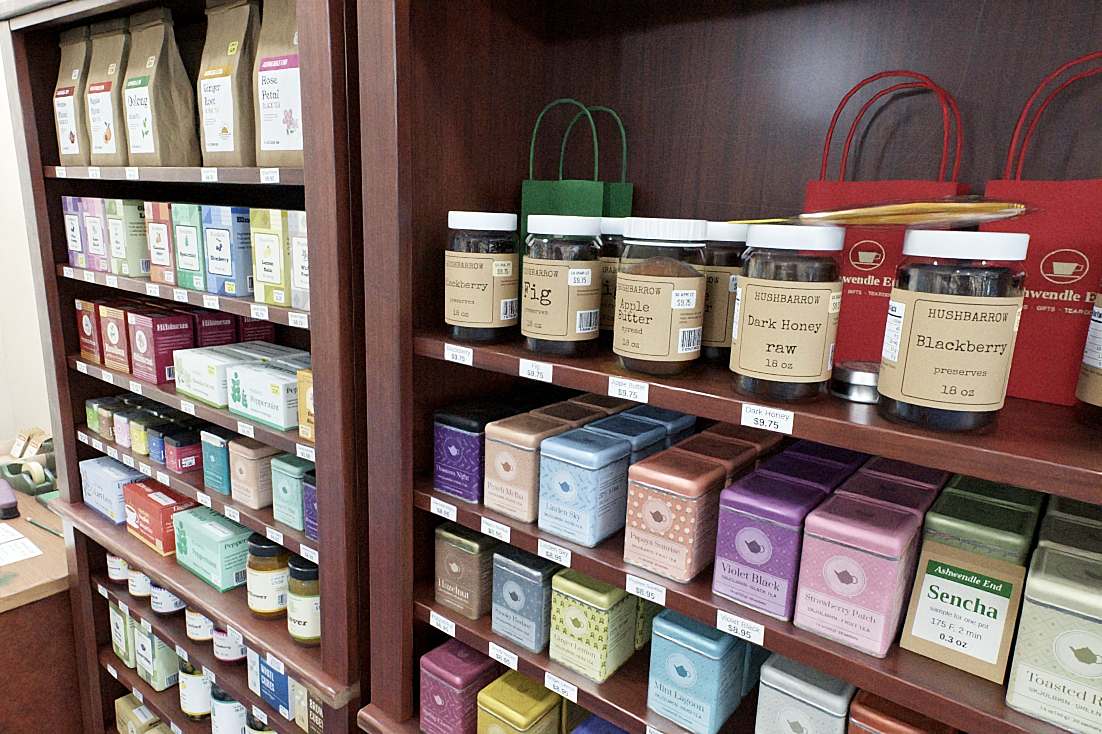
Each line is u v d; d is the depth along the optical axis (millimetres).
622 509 705
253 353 1133
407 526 792
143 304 1290
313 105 763
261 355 1121
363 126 720
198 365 1079
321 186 776
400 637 815
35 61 1272
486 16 811
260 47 881
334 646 901
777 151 743
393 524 790
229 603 1071
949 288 456
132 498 1250
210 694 1230
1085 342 550
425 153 773
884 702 545
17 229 2170
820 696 552
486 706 748
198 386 1089
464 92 803
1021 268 567
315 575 949
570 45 875
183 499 1222
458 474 766
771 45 732
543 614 731
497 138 856
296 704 1058
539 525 704
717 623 582
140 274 1183
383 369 760
